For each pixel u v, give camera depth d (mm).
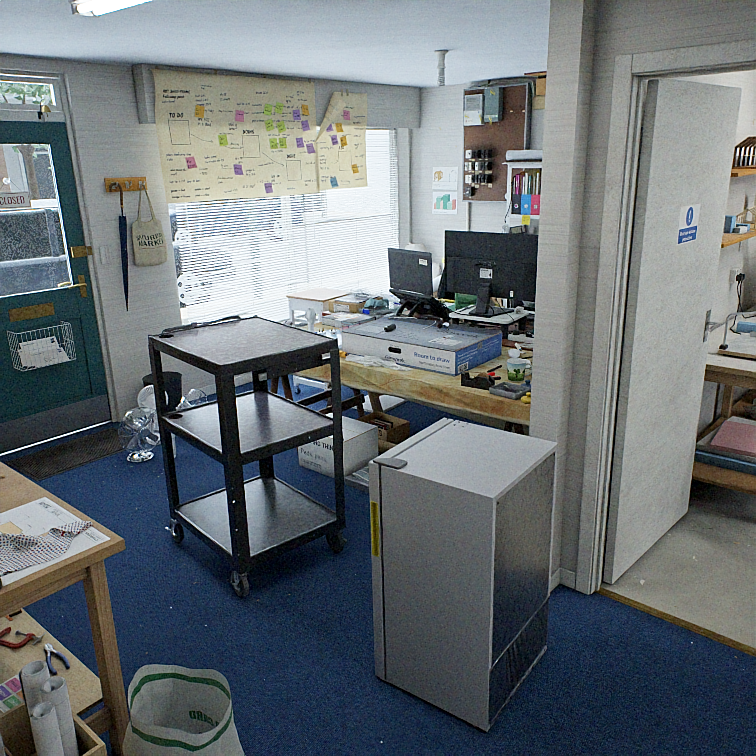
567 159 2463
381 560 2351
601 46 2391
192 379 5461
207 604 2969
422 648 2340
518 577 2272
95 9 2610
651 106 2432
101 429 4937
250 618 2871
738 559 3199
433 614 2268
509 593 2230
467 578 2143
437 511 2143
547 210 2560
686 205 2792
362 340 3786
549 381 2731
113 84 4574
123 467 4316
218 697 1868
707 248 3060
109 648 2108
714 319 4098
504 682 2316
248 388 5732
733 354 3529
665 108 2477
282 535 3115
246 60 4533
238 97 5110
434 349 3494
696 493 3811
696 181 2818
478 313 4181
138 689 1849
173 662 2635
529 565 2337
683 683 2472
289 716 2367
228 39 3720
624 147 2410
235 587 2967
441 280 5818
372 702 2417
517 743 2238
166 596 3032
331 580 3111
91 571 2013
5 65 4087
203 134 4999
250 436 2982
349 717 2356
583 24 2327
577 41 2342
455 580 2174
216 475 4172
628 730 2280
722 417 4433
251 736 2291
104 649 2095
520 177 5826
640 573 3109
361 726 2318
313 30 3511
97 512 3773
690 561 3191
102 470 4282
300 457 4252
